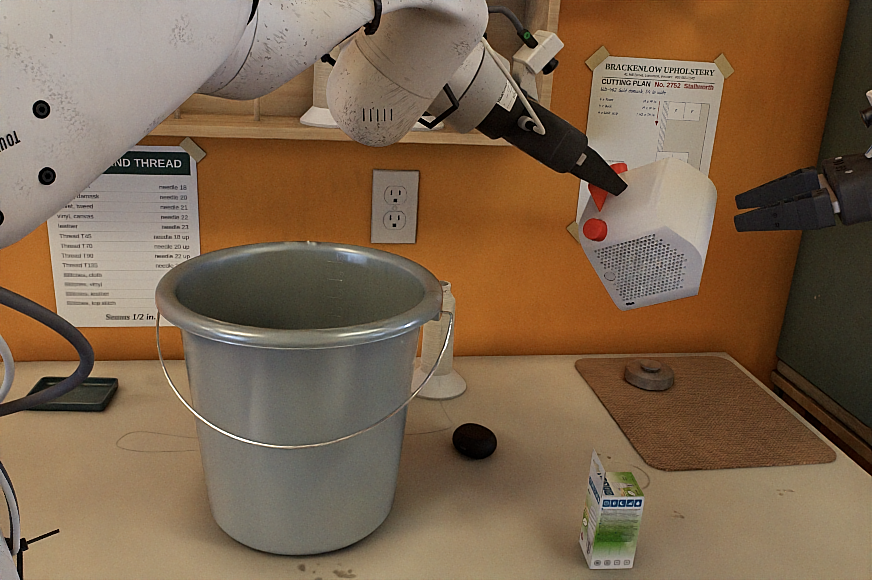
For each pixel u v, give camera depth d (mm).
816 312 1291
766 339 1396
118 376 1162
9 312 1165
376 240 1212
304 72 1104
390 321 713
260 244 911
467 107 655
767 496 961
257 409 724
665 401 1182
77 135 292
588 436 1078
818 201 619
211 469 795
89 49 287
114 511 859
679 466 1010
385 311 911
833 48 1228
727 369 1305
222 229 1174
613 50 1175
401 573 794
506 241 1253
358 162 1172
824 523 913
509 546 845
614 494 791
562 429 1092
